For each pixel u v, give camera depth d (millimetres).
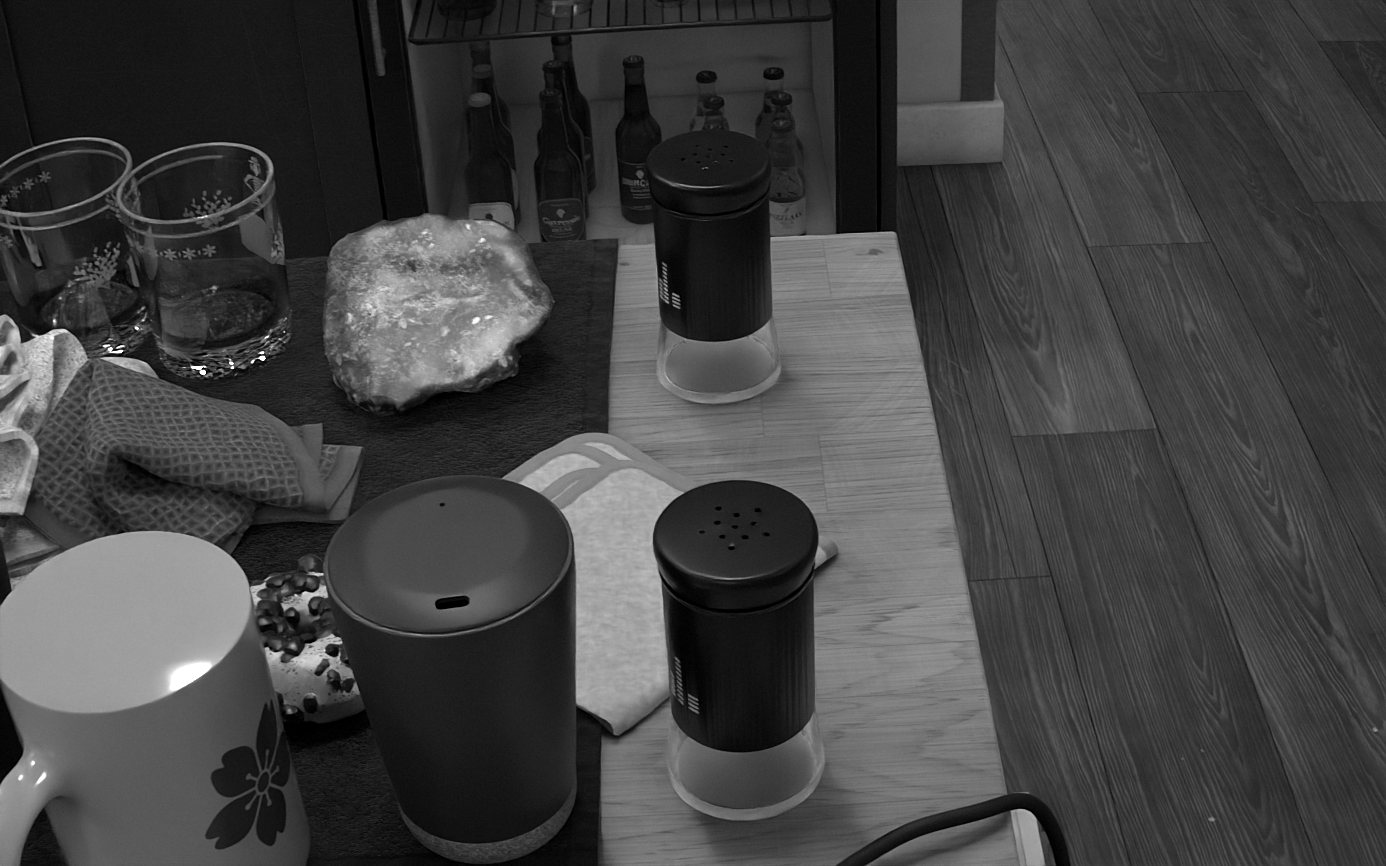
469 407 995
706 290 958
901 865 751
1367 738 2084
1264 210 2969
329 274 1011
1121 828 2010
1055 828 790
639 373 1018
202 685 667
